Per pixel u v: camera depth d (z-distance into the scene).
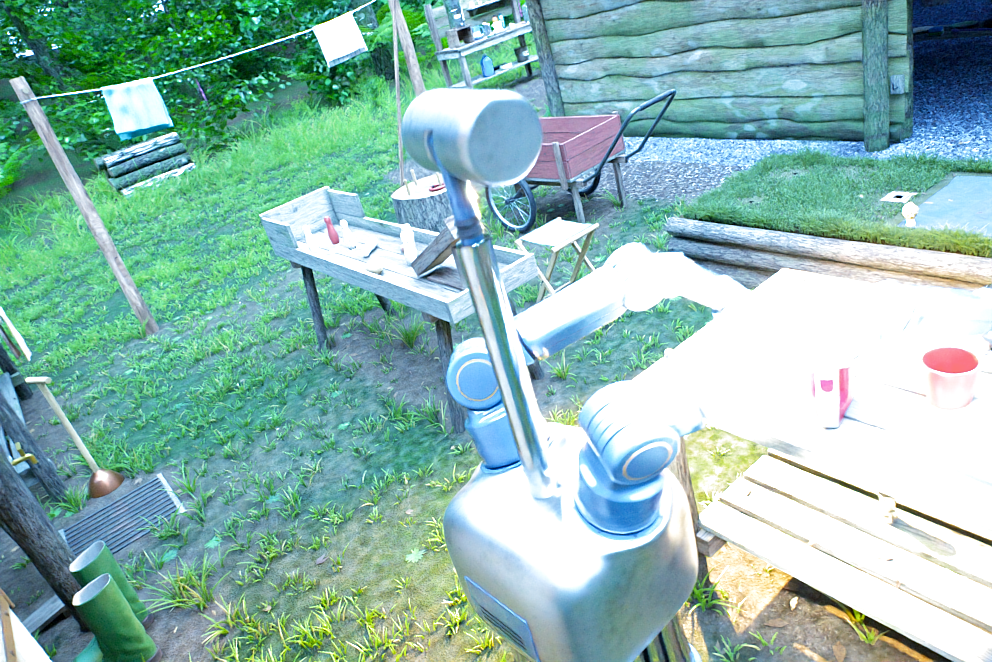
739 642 1.932
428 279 3.118
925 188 3.226
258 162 10.248
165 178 10.689
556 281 4.267
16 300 7.008
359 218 4.057
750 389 1.006
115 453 3.750
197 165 10.314
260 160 10.111
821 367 1.423
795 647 1.879
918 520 1.811
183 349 4.863
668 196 5.033
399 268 3.350
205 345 4.761
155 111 5.003
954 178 3.259
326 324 4.523
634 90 6.326
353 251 3.753
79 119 12.939
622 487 1.034
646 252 1.276
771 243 3.297
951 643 1.519
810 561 1.788
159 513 3.192
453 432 3.156
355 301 4.676
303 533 2.818
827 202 3.348
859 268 3.034
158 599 2.572
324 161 9.441
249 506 3.070
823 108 5.065
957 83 5.580
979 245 2.666
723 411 1.014
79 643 2.603
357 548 2.660
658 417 0.989
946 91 5.472
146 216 9.022
